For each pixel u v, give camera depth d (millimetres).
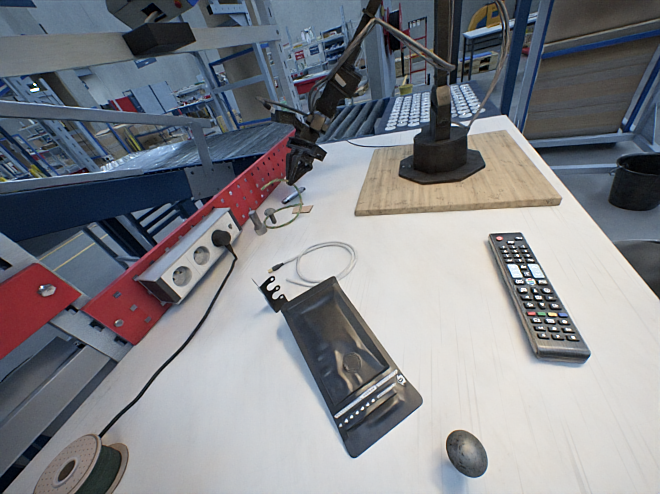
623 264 340
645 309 291
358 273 448
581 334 287
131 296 433
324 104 587
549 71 1952
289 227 632
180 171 1050
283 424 291
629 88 1840
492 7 7306
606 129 2033
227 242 545
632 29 1671
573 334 271
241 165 1397
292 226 632
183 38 459
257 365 357
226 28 647
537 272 336
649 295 302
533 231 424
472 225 473
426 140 598
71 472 263
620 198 1529
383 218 562
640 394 237
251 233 656
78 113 755
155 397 357
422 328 339
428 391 281
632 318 287
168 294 445
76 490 251
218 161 1425
